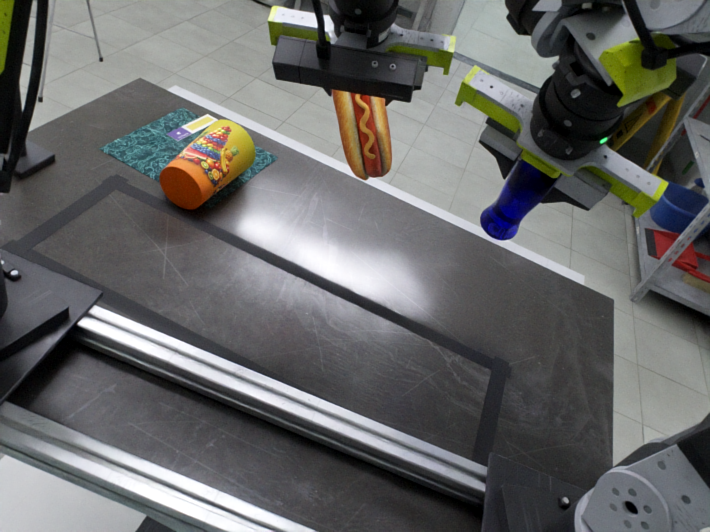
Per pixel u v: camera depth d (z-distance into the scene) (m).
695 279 2.536
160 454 0.522
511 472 0.573
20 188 0.712
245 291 0.696
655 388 2.157
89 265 0.656
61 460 0.463
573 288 0.900
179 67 2.878
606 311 0.881
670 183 2.959
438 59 0.569
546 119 0.432
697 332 2.505
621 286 2.595
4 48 0.362
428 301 0.779
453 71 3.925
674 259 2.354
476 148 3.177
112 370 0.569
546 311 0.838
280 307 0.694
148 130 0.876
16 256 0.589
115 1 3.213
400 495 0.561
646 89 0.366
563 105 0.414
